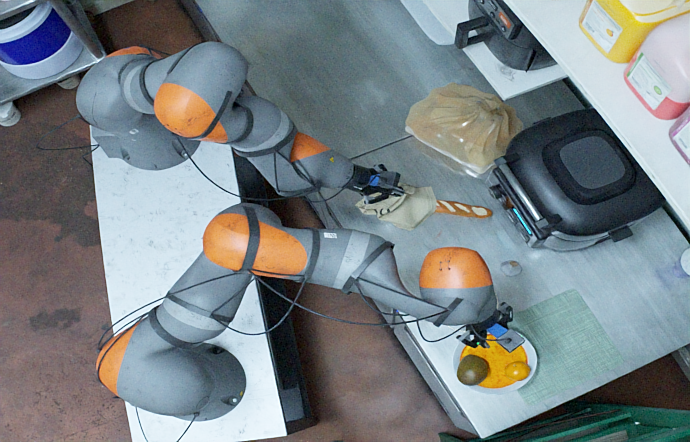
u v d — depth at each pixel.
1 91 2.931
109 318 2.899
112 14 3.354
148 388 1.513
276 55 2.264
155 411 1.540
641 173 1.792
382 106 2.193
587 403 2.301
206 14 2.325
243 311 2.001
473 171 2.117
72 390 2.811
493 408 1.906
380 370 2.793
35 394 2.810
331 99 2.207
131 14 3.348
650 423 1.695
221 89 1.451
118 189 2.128
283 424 1.900
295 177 1.737
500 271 2.023
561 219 1.769
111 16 3.351
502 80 1.849
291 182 1.747
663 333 1.946
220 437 1.895
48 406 2.793
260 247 1.384
